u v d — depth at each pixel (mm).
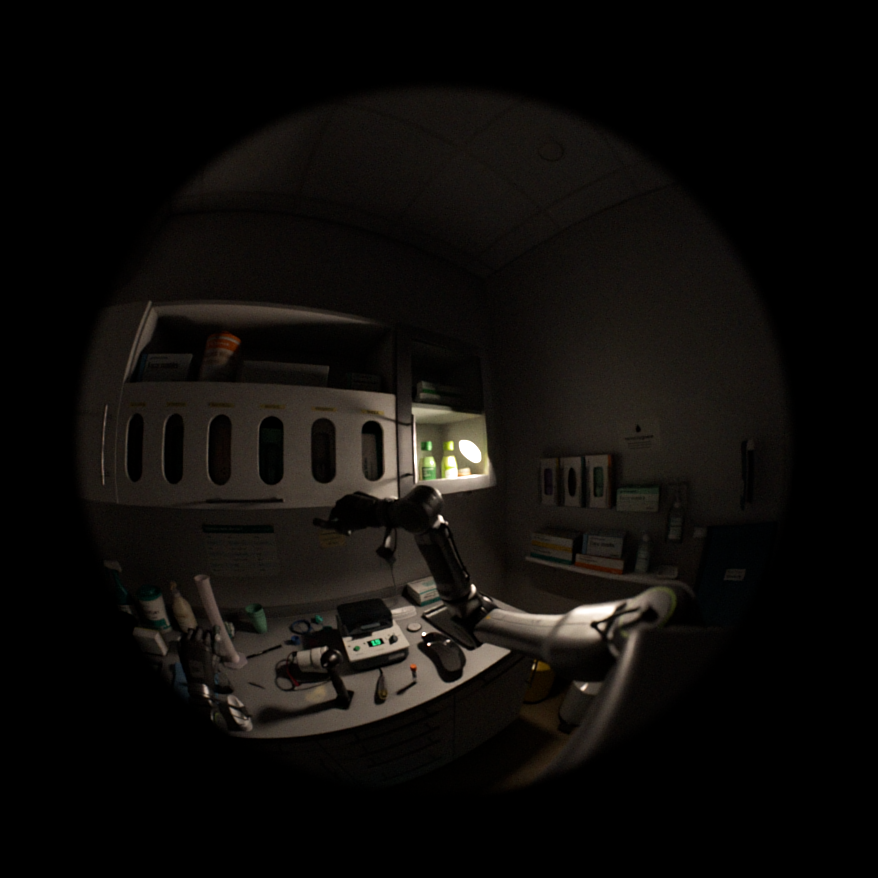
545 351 1218
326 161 503
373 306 1054
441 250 1271
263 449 530
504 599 1384
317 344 804
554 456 1186
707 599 357
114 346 201
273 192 579
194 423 392
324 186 657
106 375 193
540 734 489
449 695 403
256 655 407
